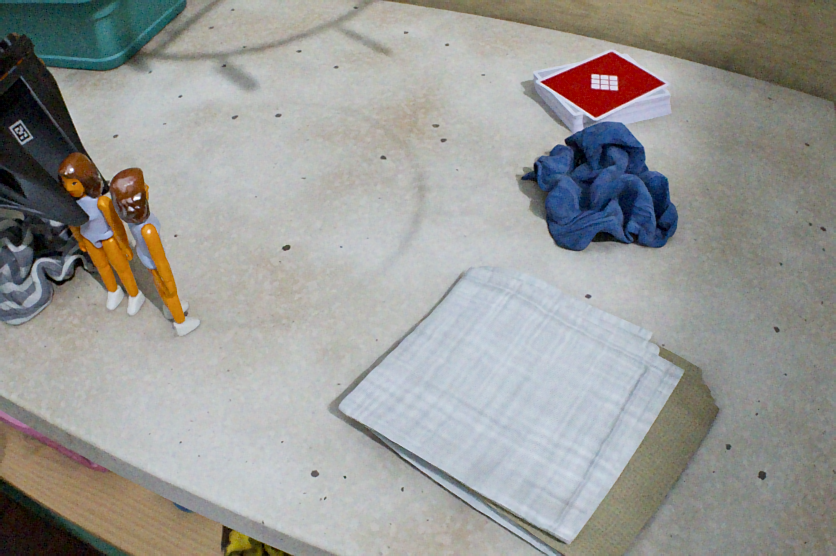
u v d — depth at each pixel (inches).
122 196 13.09
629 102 20.60
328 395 14.90
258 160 20.12
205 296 16.79
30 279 17.21
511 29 24.78
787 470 13.19
